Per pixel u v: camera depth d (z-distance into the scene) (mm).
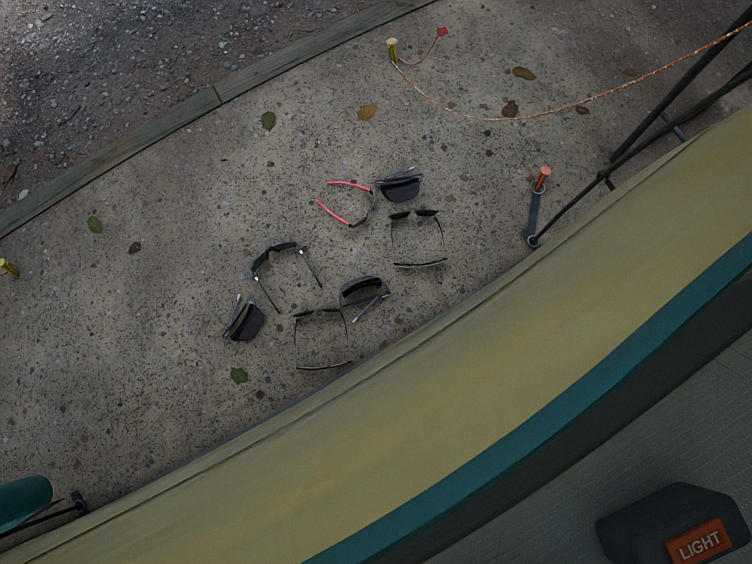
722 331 178
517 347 304
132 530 387
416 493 212
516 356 290
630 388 187
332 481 270
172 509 390
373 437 303
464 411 261
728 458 123
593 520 135
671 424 152
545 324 311
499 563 142
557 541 136
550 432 193
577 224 687
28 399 1228
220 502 337
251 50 1486
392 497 219
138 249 1325
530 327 325
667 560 107
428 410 294
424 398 319
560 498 155
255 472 369
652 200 437
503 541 151
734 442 127
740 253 216
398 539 184
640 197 478
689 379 167
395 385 394
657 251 299
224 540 264
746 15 751
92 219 1358
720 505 111
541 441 191
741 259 210
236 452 503
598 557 121
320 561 196
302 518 244
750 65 1200
